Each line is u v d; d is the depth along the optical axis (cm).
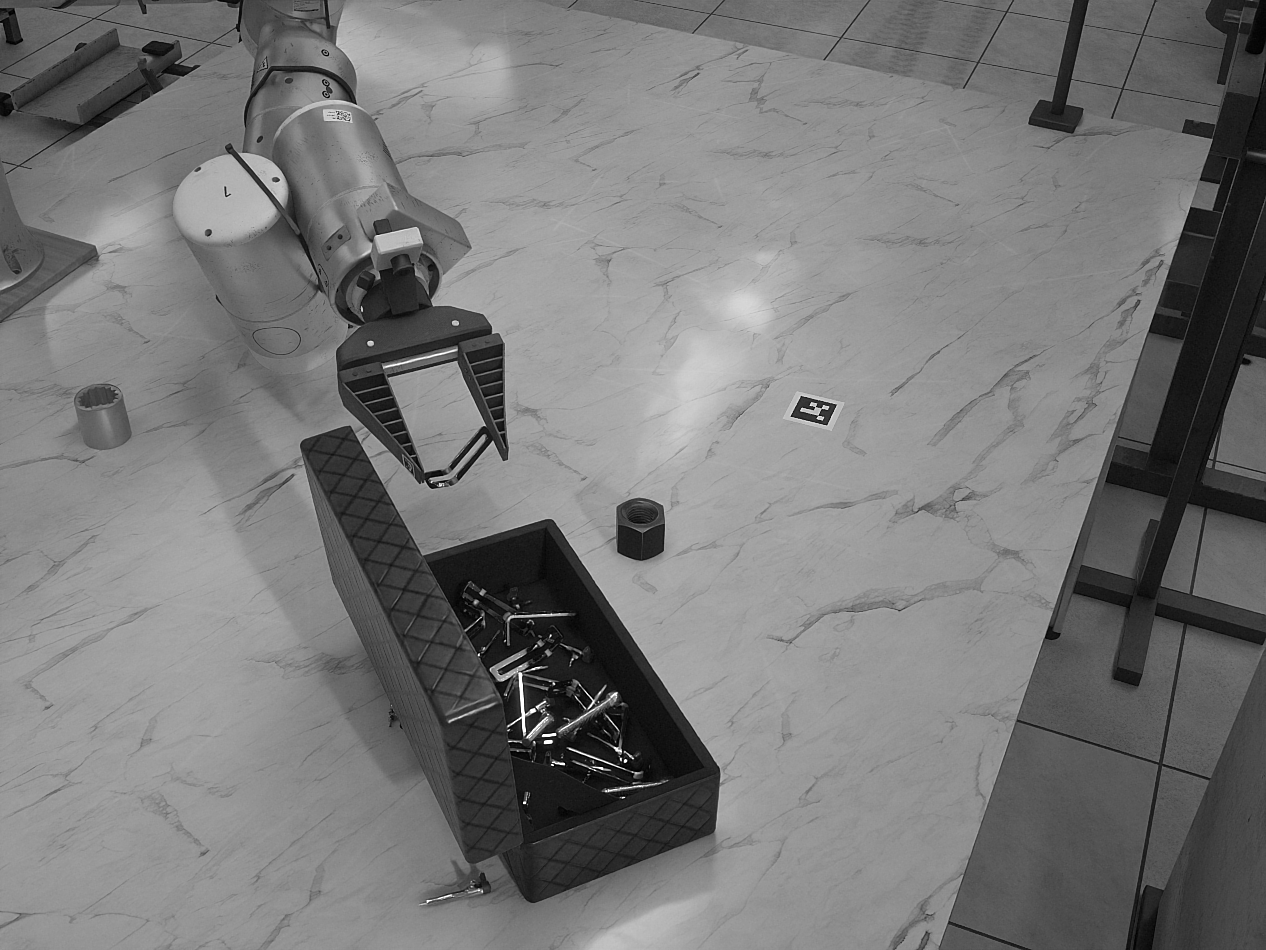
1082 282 167.5
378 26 217.8
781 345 156.5
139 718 115.3
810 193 181.9
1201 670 245.4
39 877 104.0
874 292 164.9
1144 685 242.5
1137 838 218.9
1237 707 239.2
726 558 130.9
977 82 418.4
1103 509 276.5
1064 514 136.4
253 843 106.6
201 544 130.8
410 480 138.2
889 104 201.5
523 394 148.9
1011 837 218.6
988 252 172.1
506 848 97.8
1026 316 161.8
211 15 442.8
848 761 113.5
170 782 110.6
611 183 182.8
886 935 101.9
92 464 138.9
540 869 101.0
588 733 113.2
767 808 109.9
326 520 107.7
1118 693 241.0
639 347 155.7
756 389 150.4
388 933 101.1
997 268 169.4
